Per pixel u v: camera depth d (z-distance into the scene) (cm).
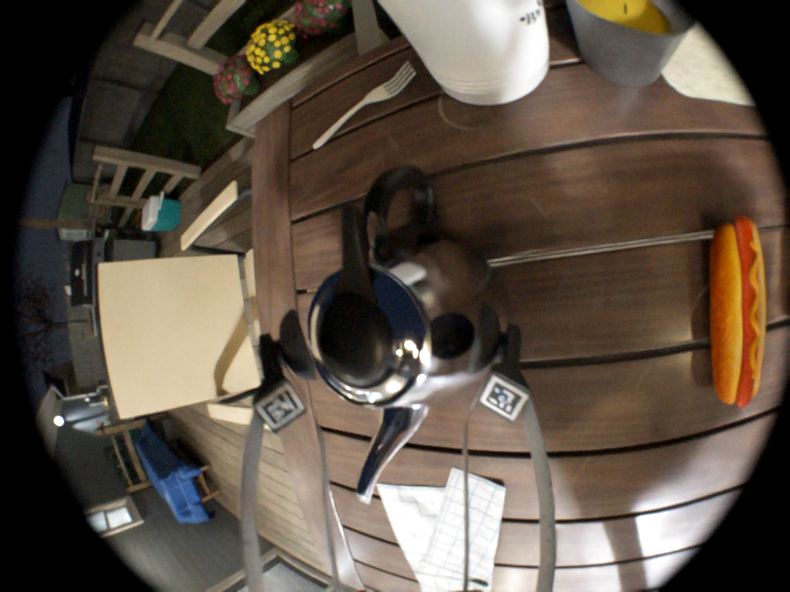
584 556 18.5
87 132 322.9
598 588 16.4
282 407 11.1
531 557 21.4
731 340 11.5
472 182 24.8
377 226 15.6
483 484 24.3
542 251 22.3
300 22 65.5
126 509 156.9
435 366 14.5
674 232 16.7
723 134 12.8
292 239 36.0
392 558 30.1
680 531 13.0
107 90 260.9
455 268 17.7
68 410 346.4
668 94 15.1
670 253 17.0
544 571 5.5
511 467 23.3
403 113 27.8
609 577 16.1
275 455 157.4
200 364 75.6
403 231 18.1
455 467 25.9
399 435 19.1
